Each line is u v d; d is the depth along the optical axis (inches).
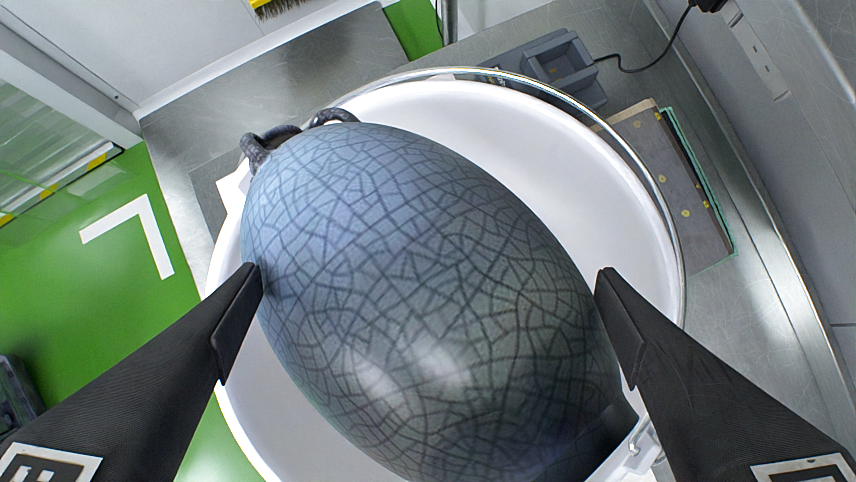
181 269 60.84
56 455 2.89
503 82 25.66
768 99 21.37
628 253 15.81
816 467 2.90
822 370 22.62
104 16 46.35
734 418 3.40
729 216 24.95
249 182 13.97
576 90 25.20
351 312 5.02
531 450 4.79
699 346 4.23
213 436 57.83
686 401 3.67
